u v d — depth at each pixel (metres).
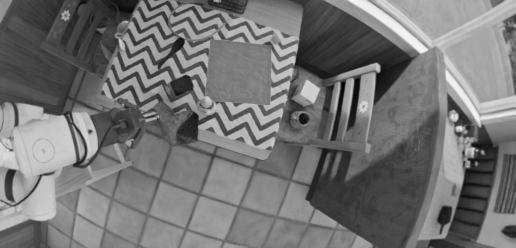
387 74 0.937
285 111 1.097
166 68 0.815
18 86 0.976
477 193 0.634
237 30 0.835
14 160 0.601
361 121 0.745
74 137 0.327
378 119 0.946
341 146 0.818
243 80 0.810
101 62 1.125
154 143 1.526
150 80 0.810
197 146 1.526
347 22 0.866
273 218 1.467
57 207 1.453
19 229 1.097
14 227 1.033
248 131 0.790
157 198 1.482
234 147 0.784
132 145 0.452
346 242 1.426
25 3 0.780
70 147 0.320
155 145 1.525
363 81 0.786
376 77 1.047
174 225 1.461
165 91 0.805
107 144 0.405
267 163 1.514
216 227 1.457
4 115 0.537
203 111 0.725
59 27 0.788
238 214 1.470
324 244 1.430
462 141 0.781
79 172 0.878
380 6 0.678
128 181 1.492
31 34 0.941
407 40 0.672
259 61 0.819
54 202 0.388
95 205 1.465
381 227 0.635
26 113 0.650
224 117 0.795
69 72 1.485
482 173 0.644
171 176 1.501
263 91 0.806
